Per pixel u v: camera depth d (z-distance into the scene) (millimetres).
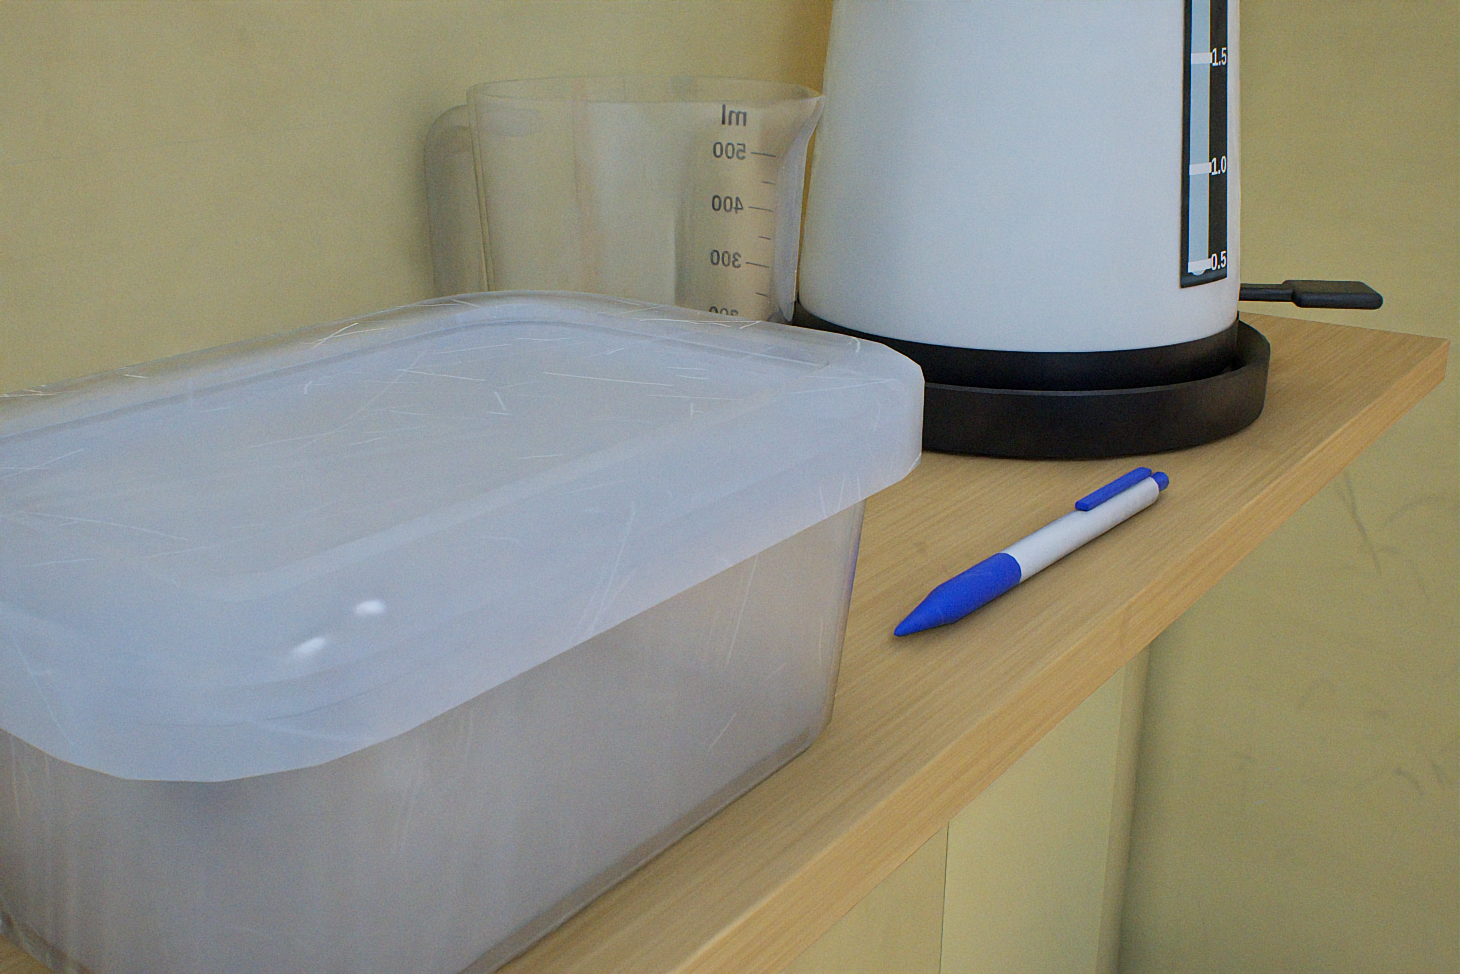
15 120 364
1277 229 1009
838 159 499
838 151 499
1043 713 335
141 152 393
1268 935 1151
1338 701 1069
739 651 340
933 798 296
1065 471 463
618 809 276
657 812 275
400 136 461
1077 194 460
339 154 444
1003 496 441
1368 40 946
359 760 293
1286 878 1130
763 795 281
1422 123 940
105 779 286
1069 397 464
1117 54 452
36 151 370
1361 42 948
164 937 239
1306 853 1115
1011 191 461
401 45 455
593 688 322
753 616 359
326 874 256
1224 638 1109
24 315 376
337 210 447
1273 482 454
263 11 414
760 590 374
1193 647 1126
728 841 266
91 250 387
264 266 430
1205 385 477
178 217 405
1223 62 474
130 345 401
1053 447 469
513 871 257
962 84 459
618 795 281
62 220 379
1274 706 1100
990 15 452
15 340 375
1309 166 987
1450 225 945
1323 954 1128
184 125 401
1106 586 377
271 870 257
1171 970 1211
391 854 262
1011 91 455
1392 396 561
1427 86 932
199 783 284
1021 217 462
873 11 477
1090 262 465
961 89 459
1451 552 996
